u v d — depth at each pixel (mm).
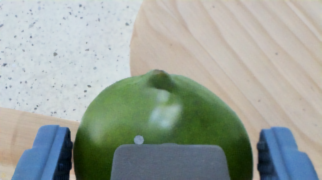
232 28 692
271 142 208
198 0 704
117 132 212
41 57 1240
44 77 1235
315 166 649
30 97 1239
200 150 148
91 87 1206
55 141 218
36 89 1237
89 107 229
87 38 1218
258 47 683
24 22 1258
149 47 713
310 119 658
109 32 1207
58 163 206
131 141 209
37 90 1236
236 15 692
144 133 207
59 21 1237
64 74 1224
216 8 699
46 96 1230
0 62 1264
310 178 183
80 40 1222
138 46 718
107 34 1208
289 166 190
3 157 427
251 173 222
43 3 1251
